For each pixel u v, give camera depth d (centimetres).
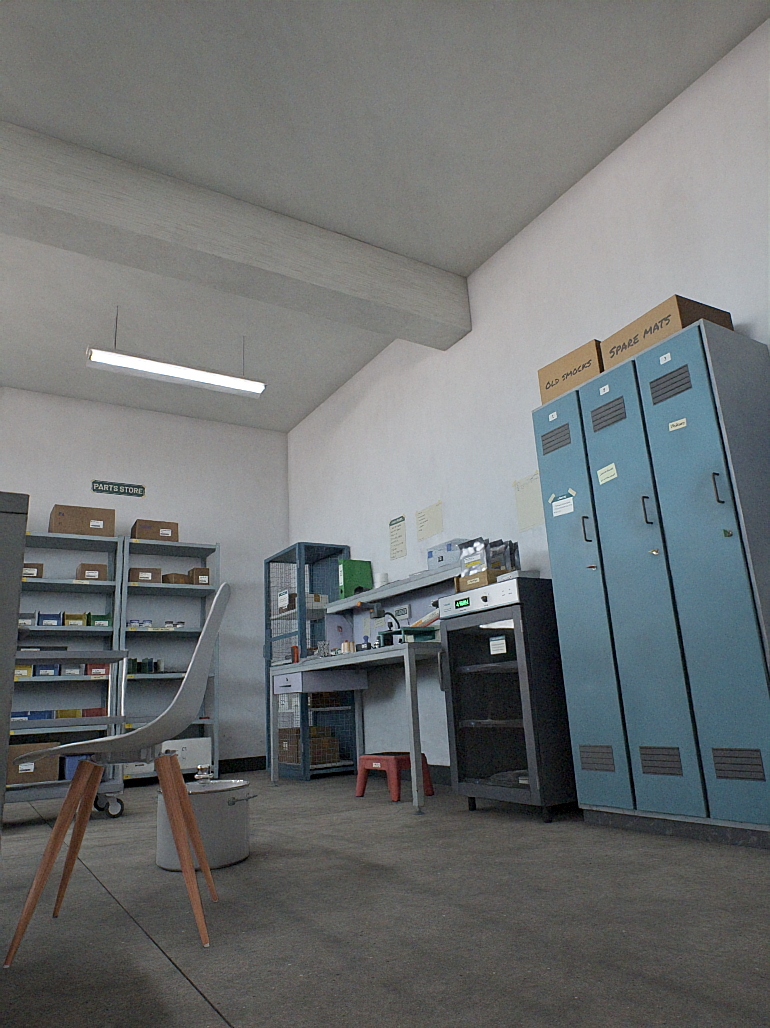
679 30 282.9
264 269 363.6
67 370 536.6
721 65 296.7
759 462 239.3
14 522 82.5
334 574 536.9
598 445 278.3
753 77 282.9
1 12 259.0
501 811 310.2
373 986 126.6
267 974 135.1
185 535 604.9
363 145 335.4
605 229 347.4
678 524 242.9
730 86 292.0
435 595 435.2
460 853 231.7
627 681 255.1
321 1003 120.4
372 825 294.1
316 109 313.0
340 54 286.5
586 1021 107.9
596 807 263.7
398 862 224.0
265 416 644.3
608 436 274.2
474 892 184.4
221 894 196.3
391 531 498.5
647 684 247.5
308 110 313.3
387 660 431.0
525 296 396.0
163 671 528.3
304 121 319.2
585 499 281.6
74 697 524.9
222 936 159.4
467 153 344.0
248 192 361.9
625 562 261.2
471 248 418.5
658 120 324.2
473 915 164.9
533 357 385.3
